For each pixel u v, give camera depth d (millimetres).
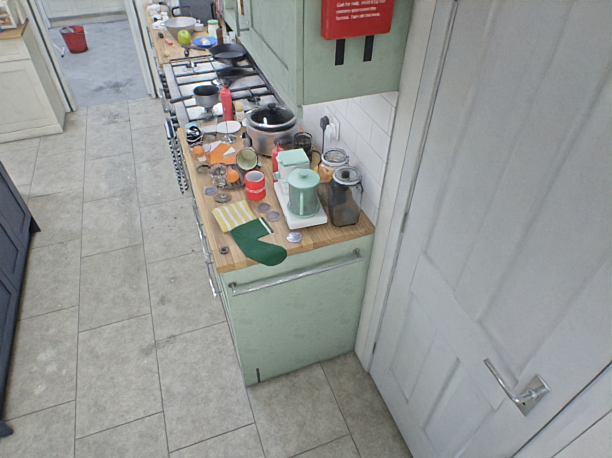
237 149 1952
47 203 3064
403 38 1096
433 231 1255
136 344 2205
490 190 976
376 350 1922
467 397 1272
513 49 811
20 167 3405
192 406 1963
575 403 847
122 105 4221
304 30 990
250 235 1520
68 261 2639
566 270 815
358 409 1960
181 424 1901
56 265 2613
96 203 3067
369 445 1841
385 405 1974
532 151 822
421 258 1337
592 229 740
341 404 1977
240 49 2755
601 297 749
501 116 882
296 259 1528
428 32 1014
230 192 1711
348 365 2127
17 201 2564
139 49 4074
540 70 772
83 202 3076
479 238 1041
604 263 738
